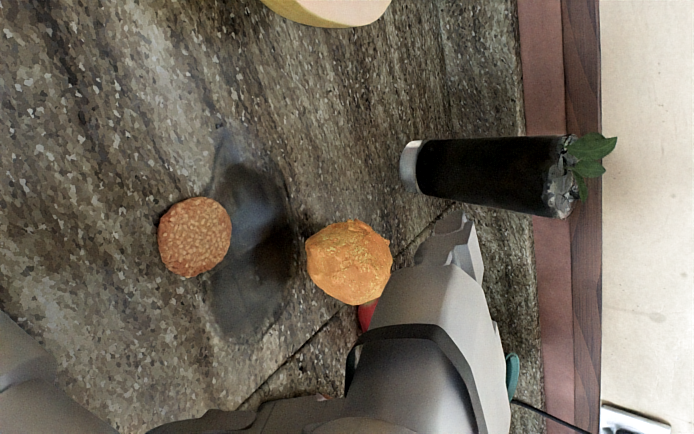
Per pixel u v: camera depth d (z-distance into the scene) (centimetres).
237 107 34.1
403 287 18.6
